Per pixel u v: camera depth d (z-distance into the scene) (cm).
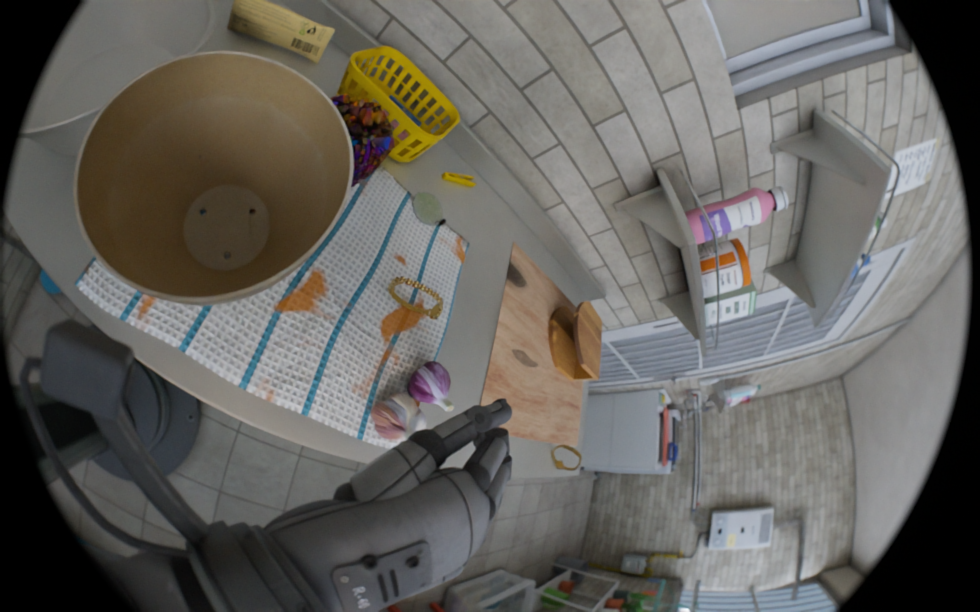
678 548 119.4
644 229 51.1
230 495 44.0
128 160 6.1
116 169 5.3
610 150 39.5
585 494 202.5
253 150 16.5
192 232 13.6
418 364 28.6
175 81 7.0
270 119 15.4
